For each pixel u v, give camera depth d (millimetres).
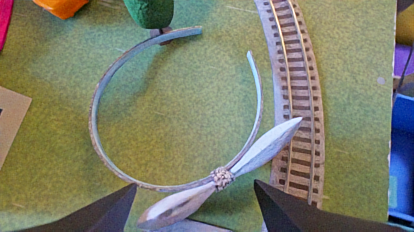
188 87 165
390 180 842
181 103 162
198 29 172
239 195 146
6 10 172
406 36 954
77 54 168
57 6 158
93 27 175
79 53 168
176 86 165
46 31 171
